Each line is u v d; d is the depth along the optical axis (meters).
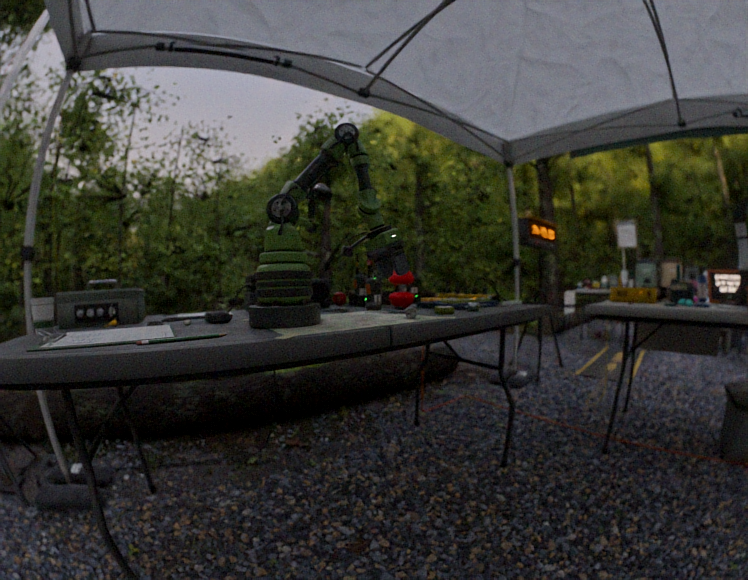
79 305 0.584
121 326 0.635
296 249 0.673
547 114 1.708
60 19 0.296
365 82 1.418
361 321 0.724
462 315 0.815
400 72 1.433
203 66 0.942
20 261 1.448
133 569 0.451
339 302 1.270
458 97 1.678
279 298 0.638
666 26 0.516
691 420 0.984
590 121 1.527
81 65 0.595
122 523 0.628
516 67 1.464
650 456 0.869
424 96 1.649
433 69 1.430
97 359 0.328
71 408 0.378
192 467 1.105
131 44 0.711
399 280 1.088
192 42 0.879
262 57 0.972
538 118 1.789
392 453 1.346
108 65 0.681
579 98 1.417
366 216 0.709
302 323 0.641
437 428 1.595
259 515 0.871
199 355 0.425
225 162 4.092
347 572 0.639
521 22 1.122
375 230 0.697
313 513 0.910
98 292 0.625
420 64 1.384
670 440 0.916
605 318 1.076
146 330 0.540
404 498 0.999
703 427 0.867
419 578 0.604
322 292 1.174
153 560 0.529
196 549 0.634
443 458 1.274
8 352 0.249
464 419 1.672
